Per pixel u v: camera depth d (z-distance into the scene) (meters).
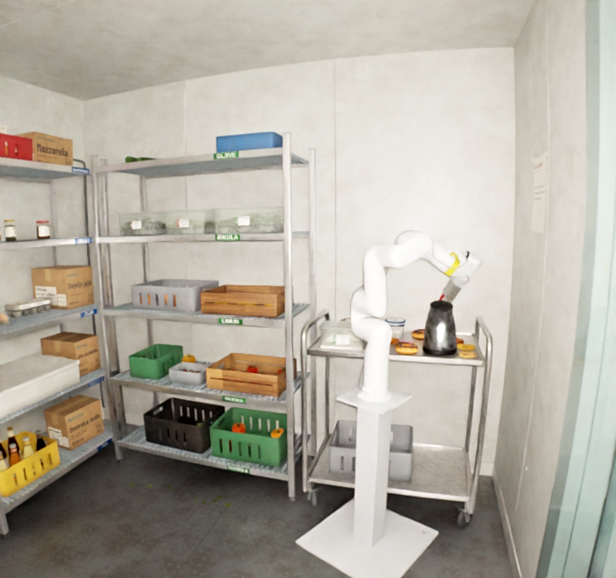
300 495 2.138
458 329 2.183
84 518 1.885
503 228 2.043
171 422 2.289
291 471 2.057
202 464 2.212
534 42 1.513
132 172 2.360
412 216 2.168
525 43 1.659
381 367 1.615
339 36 1.867
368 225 2.242
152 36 1.788
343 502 2.071
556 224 1.328
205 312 2.111
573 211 1.158
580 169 1.092
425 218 2.150
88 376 2.330
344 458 1.970
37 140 2.004
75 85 2.340
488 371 1.639
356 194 2.235
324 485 2.225
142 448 2.324
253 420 2.467
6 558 1.582
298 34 1.844
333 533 1.822
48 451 2.009
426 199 2.134
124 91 2.540
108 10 1.513
